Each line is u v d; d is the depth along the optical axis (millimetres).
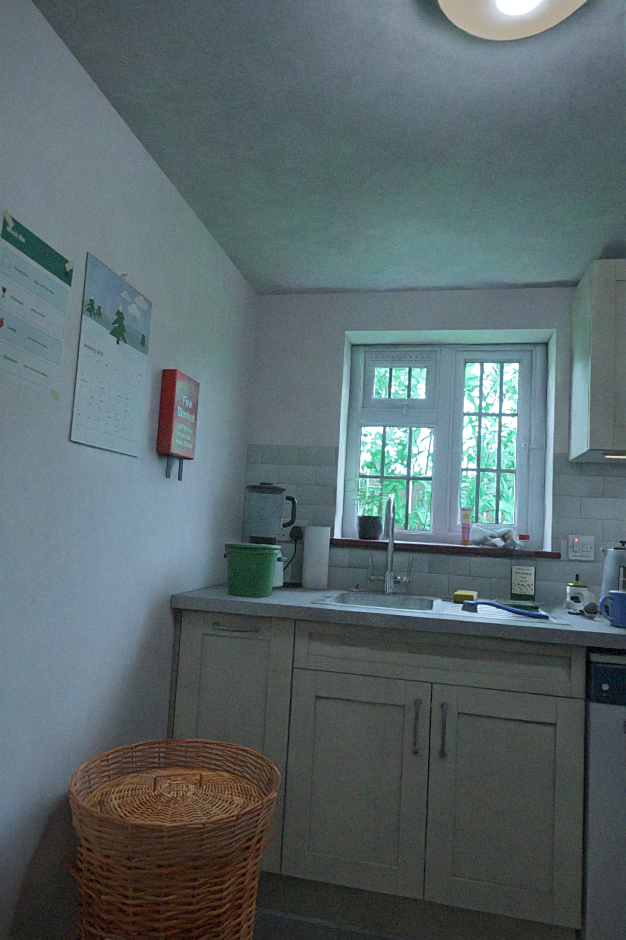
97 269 1365
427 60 1217
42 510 1217
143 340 1583
